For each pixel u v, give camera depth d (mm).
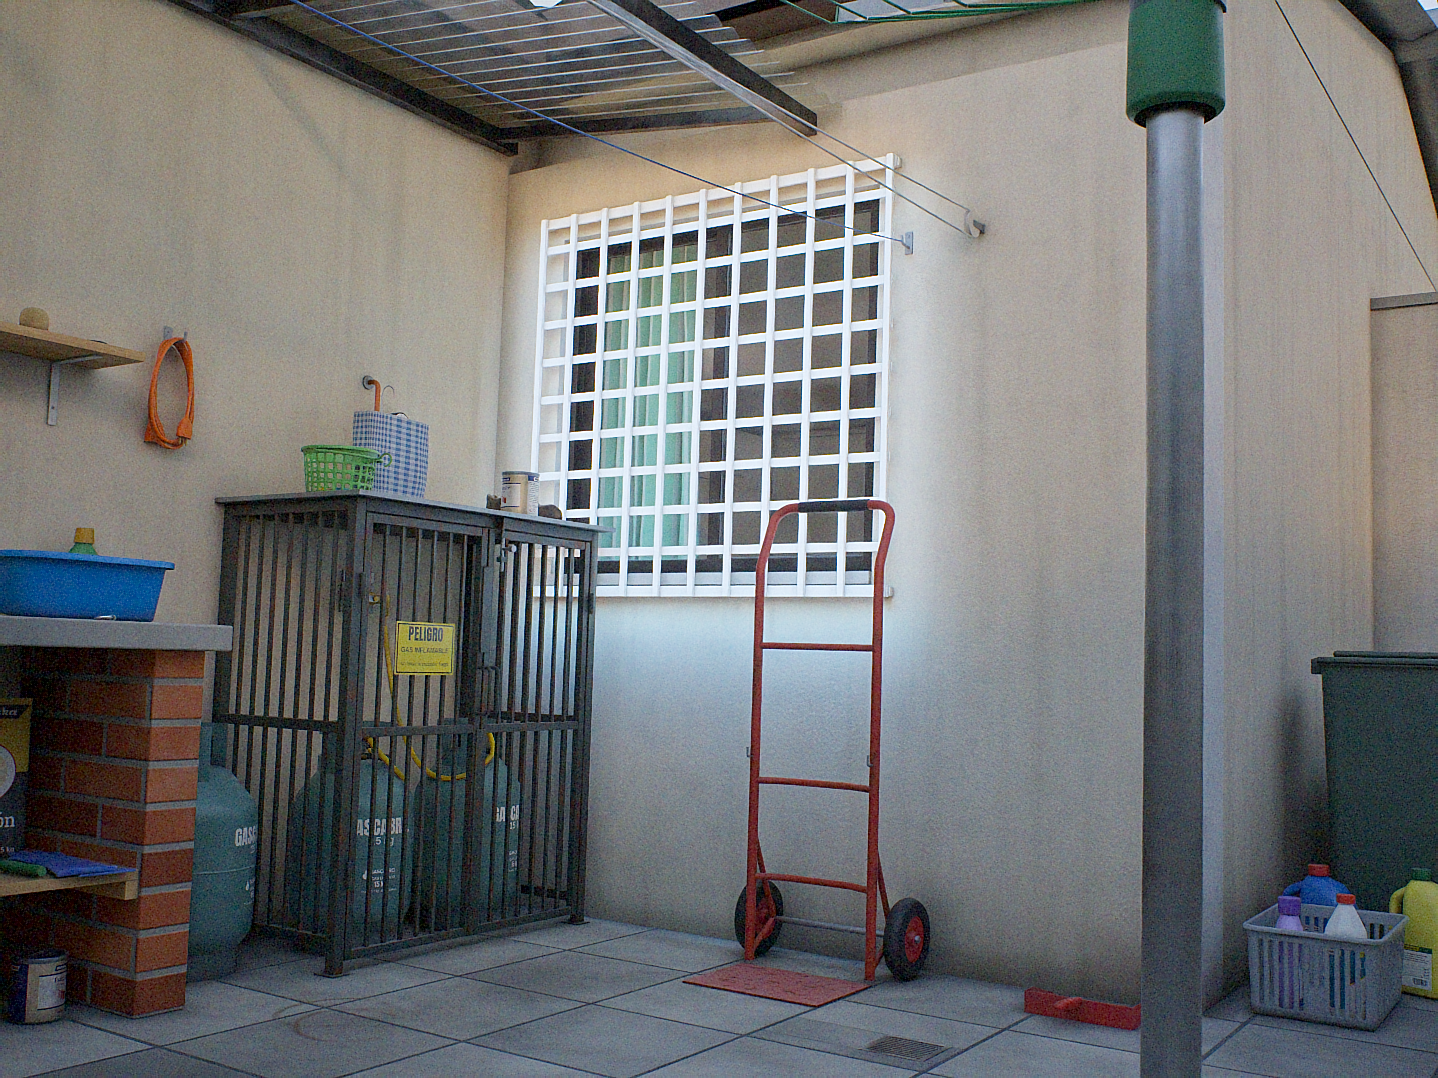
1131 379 3353
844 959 3626
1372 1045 2917
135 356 3192
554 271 4403
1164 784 1076
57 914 2998
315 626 3400
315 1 3420
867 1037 2876
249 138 3707
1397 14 5385
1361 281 5130
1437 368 5147
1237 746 3466
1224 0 1123
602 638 4171
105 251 3353
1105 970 3265
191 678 2952
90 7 3330
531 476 3893
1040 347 3488
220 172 3629
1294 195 4174
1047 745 3390
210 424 3590
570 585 4005
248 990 3096
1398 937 3255
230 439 3640
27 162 3193
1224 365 3436
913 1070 2653
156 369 3396
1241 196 3621
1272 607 3814
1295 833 4003
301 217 3846
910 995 3252
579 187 4376
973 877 3464
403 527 3475
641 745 4058
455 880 3792
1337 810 3677
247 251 3695
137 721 2899
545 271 4375
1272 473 3848
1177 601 1084
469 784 3648
